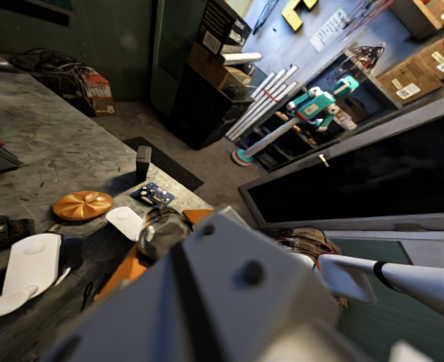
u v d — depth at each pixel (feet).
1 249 0.829
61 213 0.969
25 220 0.893
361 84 4.752
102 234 1.097
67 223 1.030
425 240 2.159
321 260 1.122
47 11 2.576
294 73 5.350
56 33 2.864
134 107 5.404
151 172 1.606
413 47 3.822
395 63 4.003
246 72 3.919
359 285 0.906
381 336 1.681
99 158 1.396
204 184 5.098
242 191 5.736
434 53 3.248
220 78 3.343
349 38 4.200
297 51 4.896
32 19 2.548
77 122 1.480
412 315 1.669
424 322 1.582
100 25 3.167
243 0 3.087
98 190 1.243
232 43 2.989
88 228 1.074
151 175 1.586
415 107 4.563
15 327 0.725
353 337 1.805
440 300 0.570
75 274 0.920
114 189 1.313
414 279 0.657
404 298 1.813
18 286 0.576
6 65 1.381
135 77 4.765
